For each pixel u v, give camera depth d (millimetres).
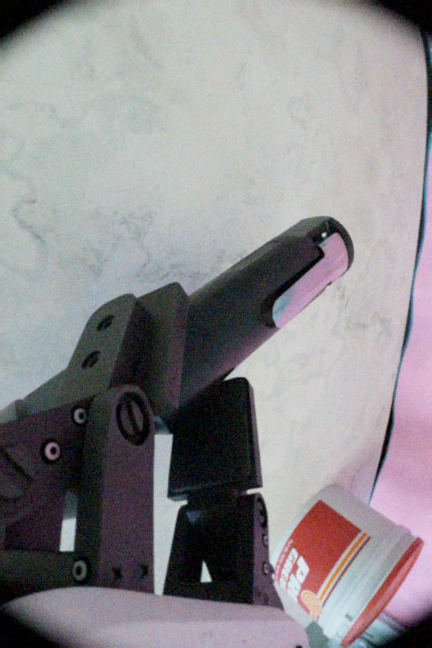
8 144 134
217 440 103
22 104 132
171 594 76
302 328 310
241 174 219
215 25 176
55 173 150
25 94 131
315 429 381
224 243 225
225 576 91
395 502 575
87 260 171
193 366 94
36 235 153
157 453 238
